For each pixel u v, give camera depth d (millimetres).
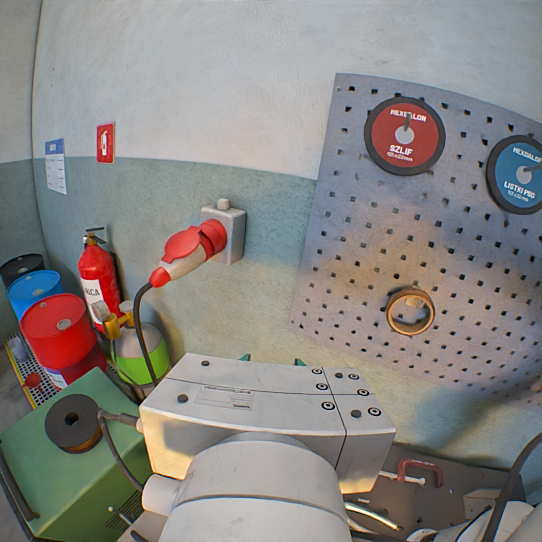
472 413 425
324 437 101
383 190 364
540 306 287
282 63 364
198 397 119
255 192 485
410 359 443
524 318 308
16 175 1095
